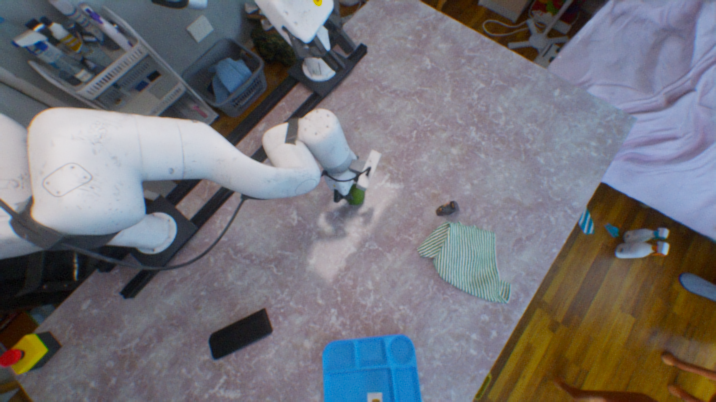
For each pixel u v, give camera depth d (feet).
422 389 2.166
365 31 3.213
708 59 3.963
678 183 4.198
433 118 2.858
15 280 2.990
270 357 2.258
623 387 4.482
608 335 4.704
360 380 2.184
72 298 2.433
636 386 4.482
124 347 2.308
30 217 0.782
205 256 2.509
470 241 2.405
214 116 5.848
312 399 2.165
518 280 2.380
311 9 1.331
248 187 1.228
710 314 4.757
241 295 2.403
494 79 2.977
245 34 6.365
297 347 2.274
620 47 4.301
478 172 2.674
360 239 2.517
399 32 3.195
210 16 5.472
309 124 1.438
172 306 2.392
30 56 3.816
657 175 4.322
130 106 4.791
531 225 2.514
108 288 2.450
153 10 4.645
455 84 2.971
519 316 2.298
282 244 2.522
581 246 5.140
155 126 0.998
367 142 2.798
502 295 2.338
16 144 0.925
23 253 0.925
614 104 4.057
